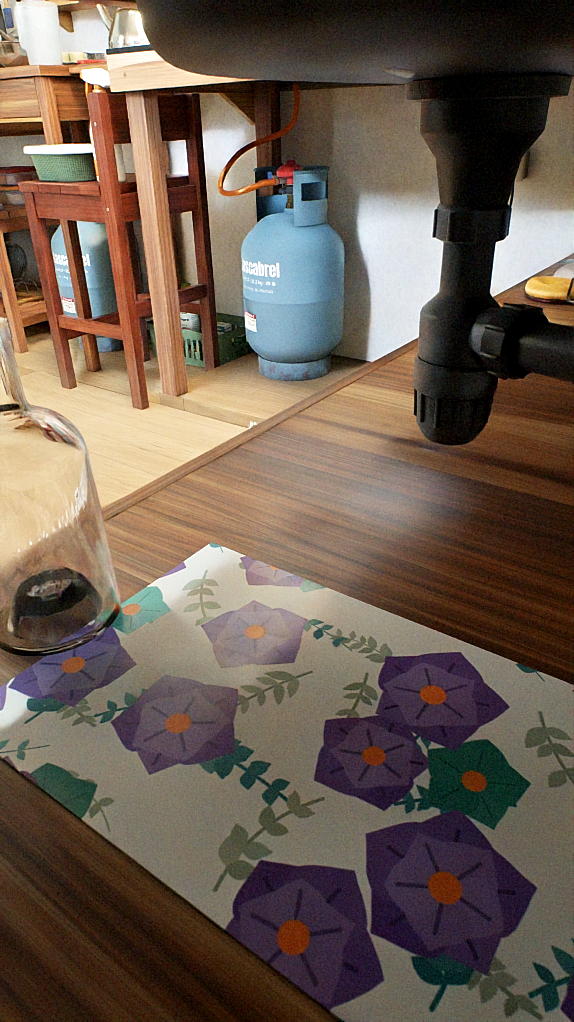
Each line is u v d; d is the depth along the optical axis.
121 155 1.764
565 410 0.808
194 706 0.412
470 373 0.512
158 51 0.382
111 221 1.756
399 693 0.418
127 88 1.591
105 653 0.456
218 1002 0.276
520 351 0.466
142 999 0.278
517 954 0.287
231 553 0.556
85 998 0.279
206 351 2.209
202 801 0.355
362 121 1.911
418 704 0.409
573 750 0.377
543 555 0.547
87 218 1.809
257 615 0.486
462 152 0.443
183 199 1.927
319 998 0.274
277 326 1.967
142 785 0.364
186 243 2.470
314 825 0.341
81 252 2.152
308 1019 0.270
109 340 2.507
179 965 0.288
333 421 0.796
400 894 0.310
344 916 0.302
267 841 0.334
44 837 0.342
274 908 0.306
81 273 2.173
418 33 0.291
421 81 0.425
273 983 0.282
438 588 0.512
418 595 0.505
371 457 0.710
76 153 1.786
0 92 2.011
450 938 0.293
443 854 0.326
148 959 0.291
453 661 0.441
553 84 0.411
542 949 0.288
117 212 1.744
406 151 1.876
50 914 0.308
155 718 0.405
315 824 0.342
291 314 1.942
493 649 0.453
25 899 0.315
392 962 0.285
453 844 0.331
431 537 0.574
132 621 0.484
